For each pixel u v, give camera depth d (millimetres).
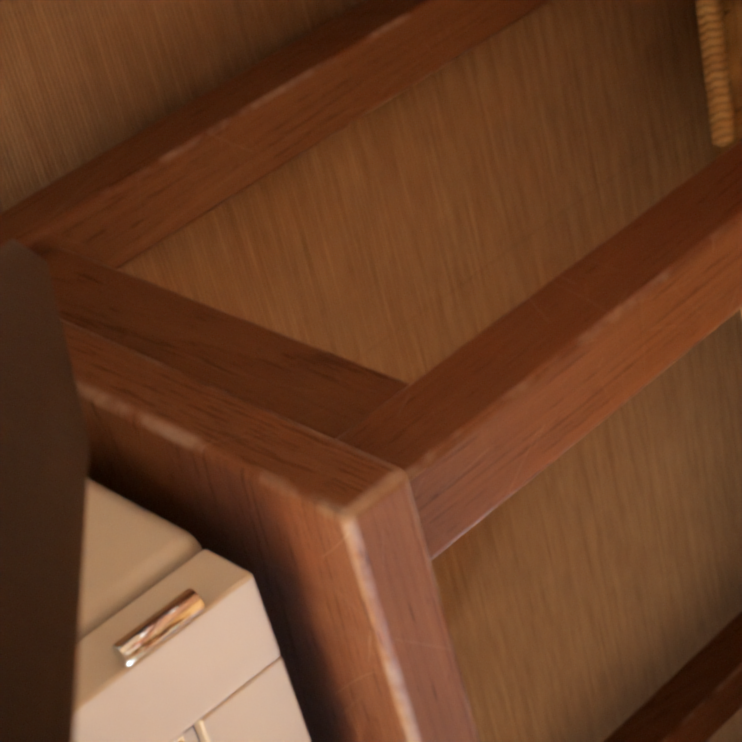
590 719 1075
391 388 538
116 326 606
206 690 478
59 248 665
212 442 499
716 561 1121
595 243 956
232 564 484
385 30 748
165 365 540
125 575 487
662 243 555
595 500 1018
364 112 753
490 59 866
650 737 1050
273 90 719
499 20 791
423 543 481
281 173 798
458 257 889
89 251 679
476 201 886
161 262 767
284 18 775
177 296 614
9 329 55
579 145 926
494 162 887
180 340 589
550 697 1041
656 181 977
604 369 532
